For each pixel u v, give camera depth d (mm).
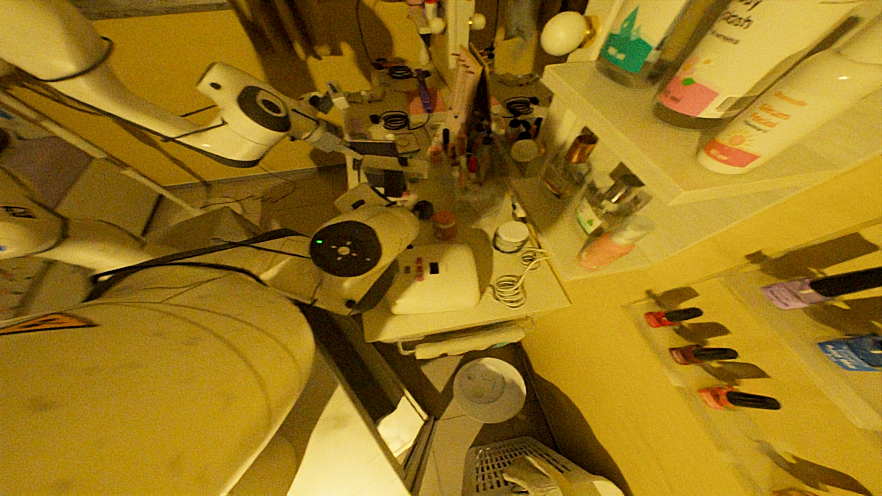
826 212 204
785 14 139
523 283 657
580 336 632
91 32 325
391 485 469
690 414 380
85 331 81
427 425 911
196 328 100
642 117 222
